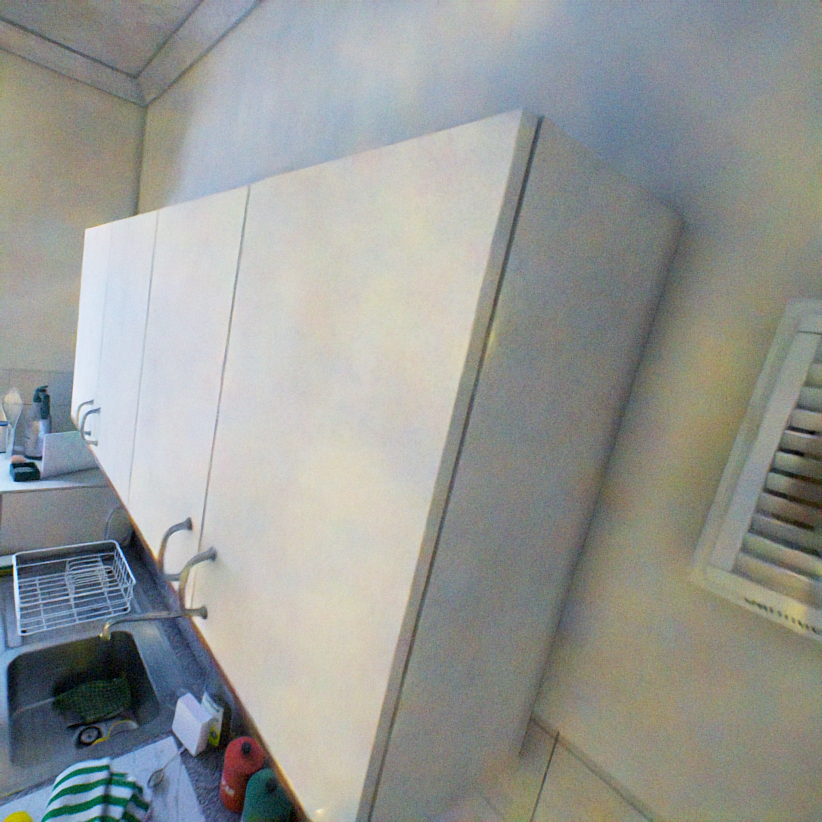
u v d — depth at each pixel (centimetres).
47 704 135.6
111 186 205.5
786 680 40.8
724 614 44.0
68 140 192.7
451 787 50.4
